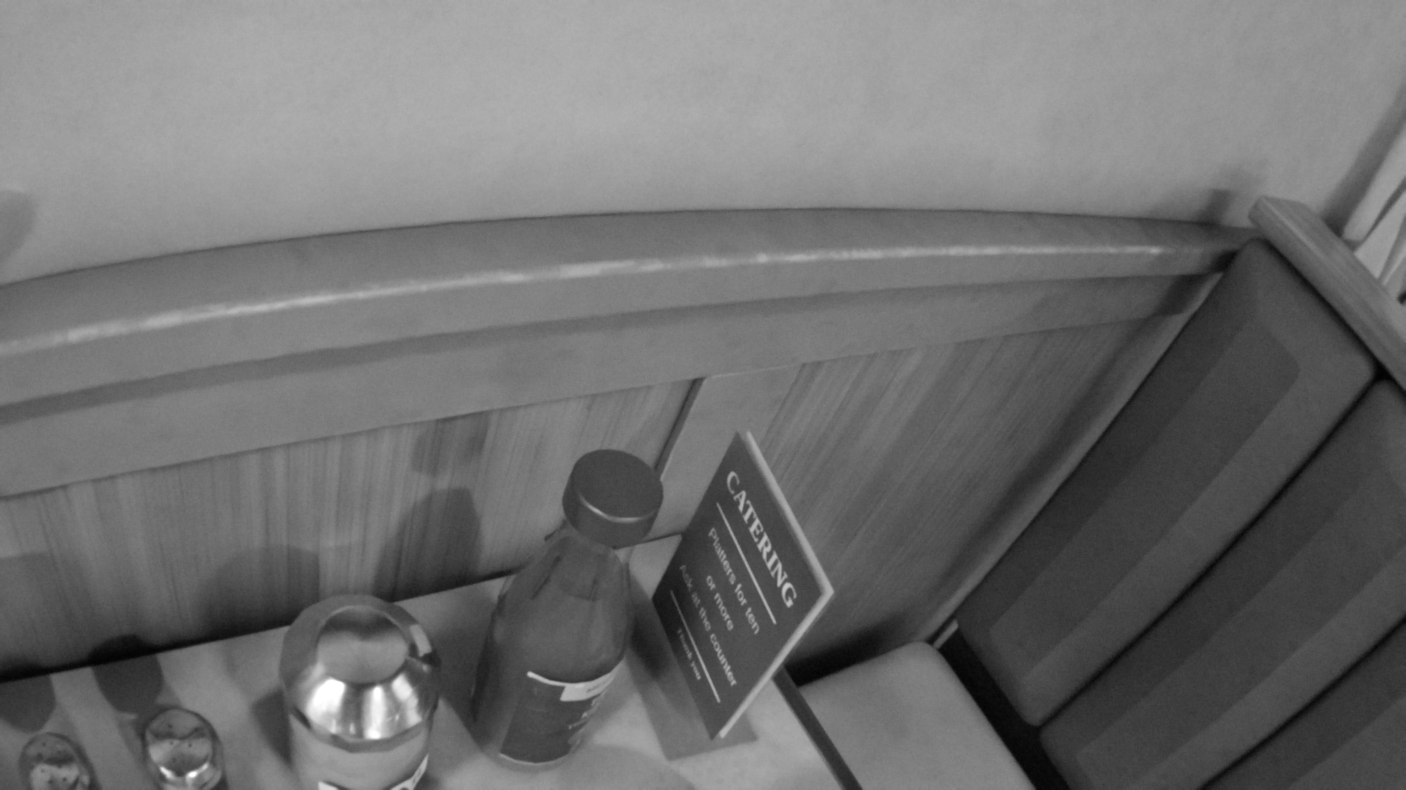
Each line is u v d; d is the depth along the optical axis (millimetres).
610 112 379
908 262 501
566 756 487
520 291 375
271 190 318
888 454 745
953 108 485
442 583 558
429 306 354
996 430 828
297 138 308
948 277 534
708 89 396
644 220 425
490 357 424
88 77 236
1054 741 954
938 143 502
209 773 343
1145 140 611
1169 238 688
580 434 519
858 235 485
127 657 444
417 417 427
